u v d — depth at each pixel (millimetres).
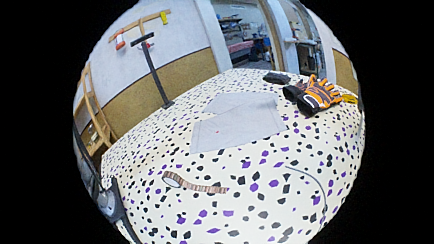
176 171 303
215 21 1008
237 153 300
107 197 194
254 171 250
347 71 355
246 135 334
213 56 1174
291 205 167
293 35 1785
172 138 417
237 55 3773
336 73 457
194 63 1080
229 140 337
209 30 1012
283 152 262
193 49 1027
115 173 346
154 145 415
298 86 383
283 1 1598
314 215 125
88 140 599
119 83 724
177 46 928
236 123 383
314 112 296
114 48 575
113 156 439
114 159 418
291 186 196
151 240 149
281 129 312
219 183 251
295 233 116
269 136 309
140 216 205
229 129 371
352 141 182
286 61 1839
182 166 312
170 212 214
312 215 128
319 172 188
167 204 231
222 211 200
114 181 286
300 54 2414
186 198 238
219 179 258
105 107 689
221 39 1125
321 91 317
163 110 629
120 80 722
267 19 1442
